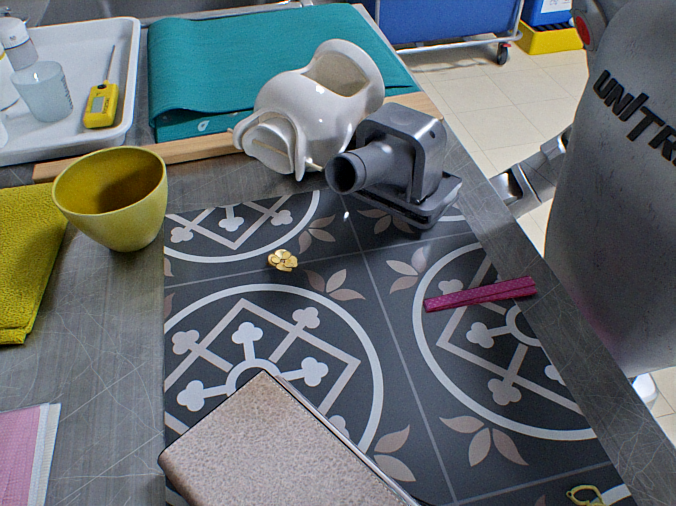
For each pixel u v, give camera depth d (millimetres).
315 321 427
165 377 394
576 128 408
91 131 637
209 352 408
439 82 2520
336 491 313
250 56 757
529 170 605
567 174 434
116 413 377
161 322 434
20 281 454
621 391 379
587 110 390
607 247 394
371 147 443
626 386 382
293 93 492
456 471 339
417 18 2375
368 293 447
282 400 356
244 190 553
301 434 339
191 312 437
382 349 407
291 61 742
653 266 354
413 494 330
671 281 346
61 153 596
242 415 349
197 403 378
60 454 356
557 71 2575
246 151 530
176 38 777
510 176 631
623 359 422
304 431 340
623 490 328
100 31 817
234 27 830
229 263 475
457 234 494
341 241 492
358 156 419
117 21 816
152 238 491
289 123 509
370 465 331
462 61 2669
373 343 411
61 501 334
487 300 437
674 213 322
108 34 822
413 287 450
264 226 509
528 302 439
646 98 332
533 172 601
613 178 363
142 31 851
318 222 511
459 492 330
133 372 401
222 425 344
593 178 387
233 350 409
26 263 470
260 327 424
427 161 454
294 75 504
